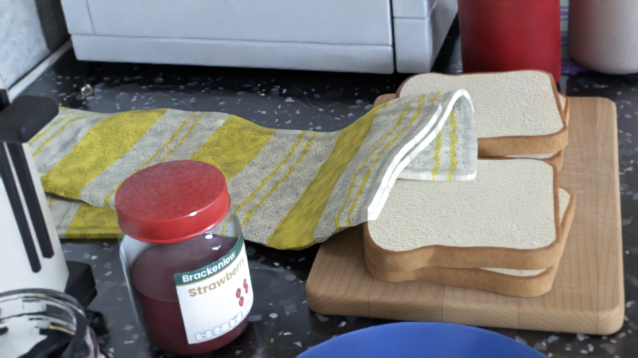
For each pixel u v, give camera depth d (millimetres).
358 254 597
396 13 774
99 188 700
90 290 595
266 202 662
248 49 832
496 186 598
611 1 746
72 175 720
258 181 685
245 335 569
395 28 782
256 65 838
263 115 795
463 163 616
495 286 551
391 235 566
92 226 674
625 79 785
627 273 582
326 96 812
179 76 873
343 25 793
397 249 554
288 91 827
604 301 538
